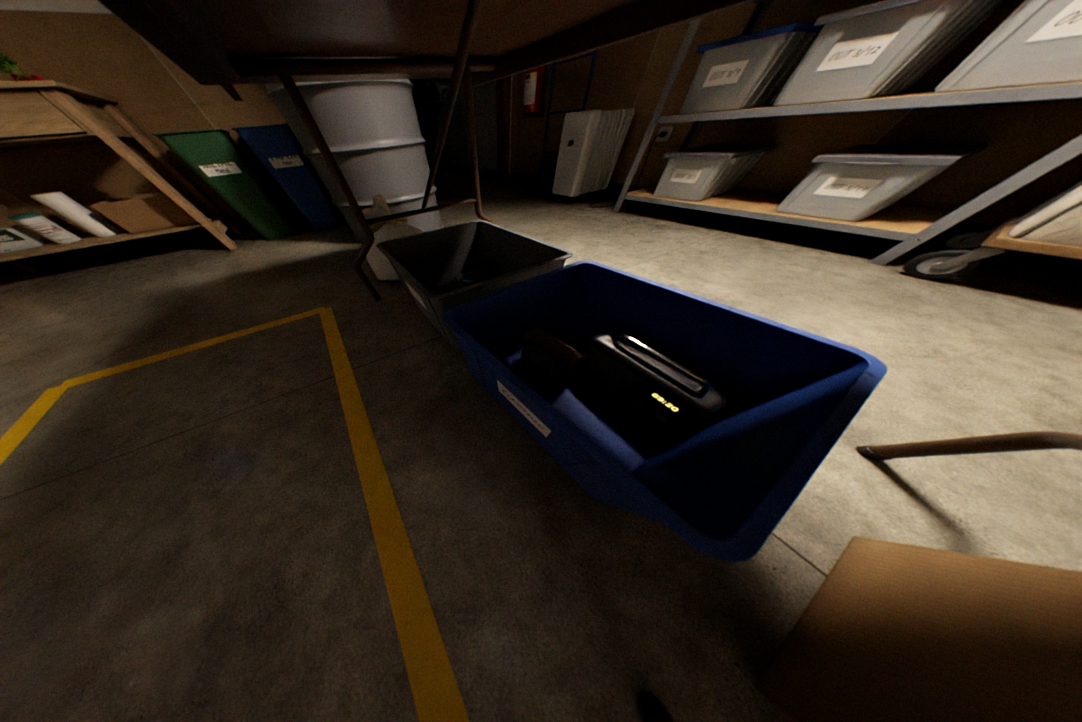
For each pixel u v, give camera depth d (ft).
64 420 2.067
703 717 0.851
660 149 5.061
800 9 3.136
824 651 0.861
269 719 0.912
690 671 0.922
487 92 7.829
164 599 1.182
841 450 1.449
